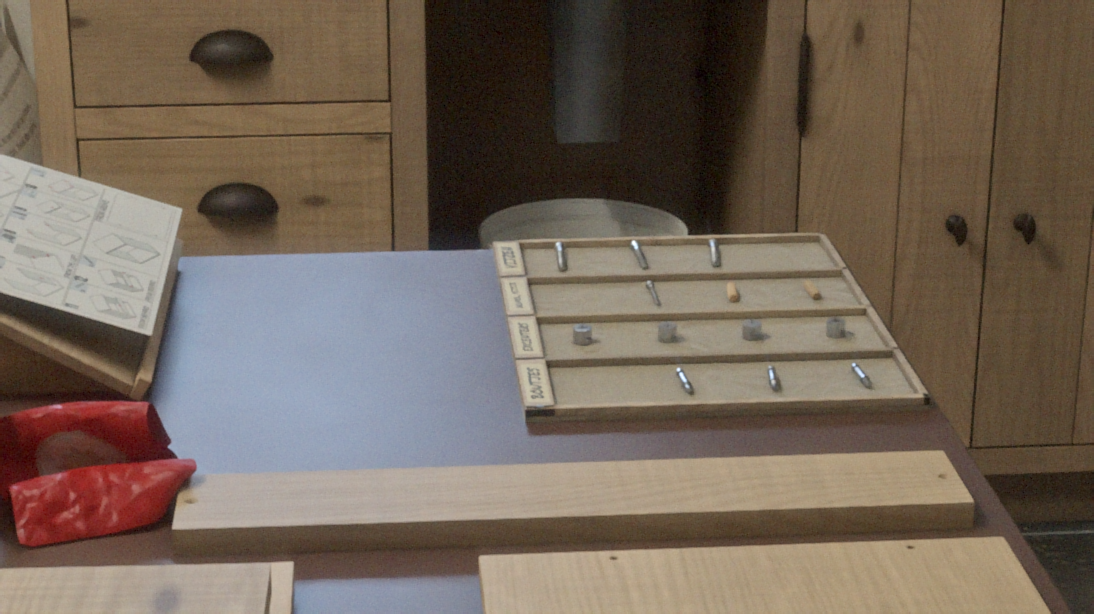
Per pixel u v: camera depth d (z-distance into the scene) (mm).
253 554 1344
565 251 1879
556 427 1530
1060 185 2904
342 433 1519
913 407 1559
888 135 2859
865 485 1398
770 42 2803
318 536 1345
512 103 3407
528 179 3452
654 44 3393
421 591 1299
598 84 2913
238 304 1763
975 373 3000
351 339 1690
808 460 1435
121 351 1599
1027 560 1339
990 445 3028
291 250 2845
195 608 1164
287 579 1274
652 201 3481
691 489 1392
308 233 2839
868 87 2835
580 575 1280
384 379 1613
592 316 1712
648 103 3425
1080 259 2943
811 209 2886
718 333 1694
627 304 1755
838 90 2833
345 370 1630
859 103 2841
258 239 2836
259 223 2829
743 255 1870
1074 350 2988
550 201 3184
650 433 1521
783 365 1631
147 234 1748
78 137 2769
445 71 3380
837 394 1578
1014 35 2827
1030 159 2887
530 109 3413
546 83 3400
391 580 1312
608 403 1543
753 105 3008
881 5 2798
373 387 1599
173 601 1171
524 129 3423
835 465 1427
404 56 2769
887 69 2828
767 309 1724
